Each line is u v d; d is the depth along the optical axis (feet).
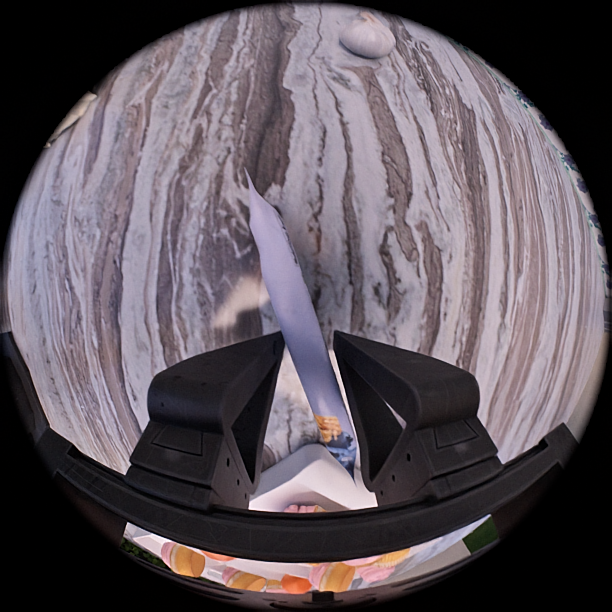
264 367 0.246
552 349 0.534
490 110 0.407
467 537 4.427
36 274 0.410
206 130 0.405
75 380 0.466
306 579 0.540
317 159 0.430
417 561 0.725
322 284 0.464
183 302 0.456
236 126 0.408
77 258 0.422
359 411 0.258
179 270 0.447
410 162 0.436
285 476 0.441
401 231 0.457
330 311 0.472
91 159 0.382
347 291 0.468
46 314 0.432
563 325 0.526
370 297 0.472
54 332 0.442
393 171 0.438
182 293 0.453
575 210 0.466
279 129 0.415
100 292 0.440
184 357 0.471
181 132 0.400
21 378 0.421
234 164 0.423
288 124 0.414
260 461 0.231
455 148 0.432
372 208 0.448
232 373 0.171
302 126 0.416
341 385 0.494
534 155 0.431
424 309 0.481
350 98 0.407
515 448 0.592
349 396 0.295
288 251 0.282
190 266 0.447
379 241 0.458
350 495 0.446
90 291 0.438
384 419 0.248
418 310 0.480
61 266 0.419
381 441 0.223
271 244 0.279
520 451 0.603
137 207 0.421
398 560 0.395
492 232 0.465
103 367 0.465
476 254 0.471
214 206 0.433
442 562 1.268
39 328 0.435
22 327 0.426
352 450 0.327
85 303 0.440
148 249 0.436
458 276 0.475
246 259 0.451
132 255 0.435
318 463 0.441
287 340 0.297
